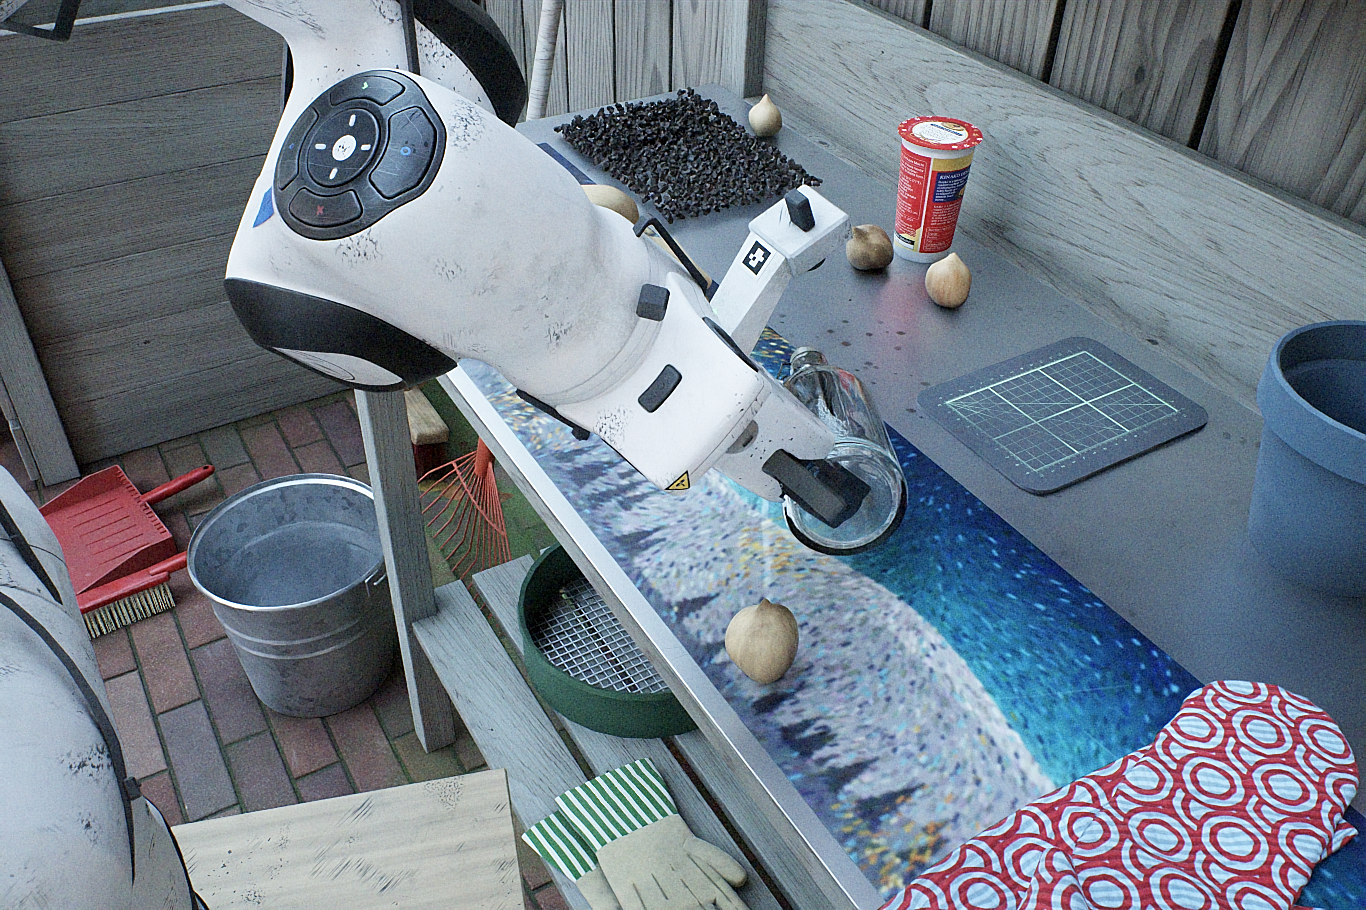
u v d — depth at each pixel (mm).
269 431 2252
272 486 1736
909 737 624
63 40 403
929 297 989
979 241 1070
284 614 1541
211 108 1938
